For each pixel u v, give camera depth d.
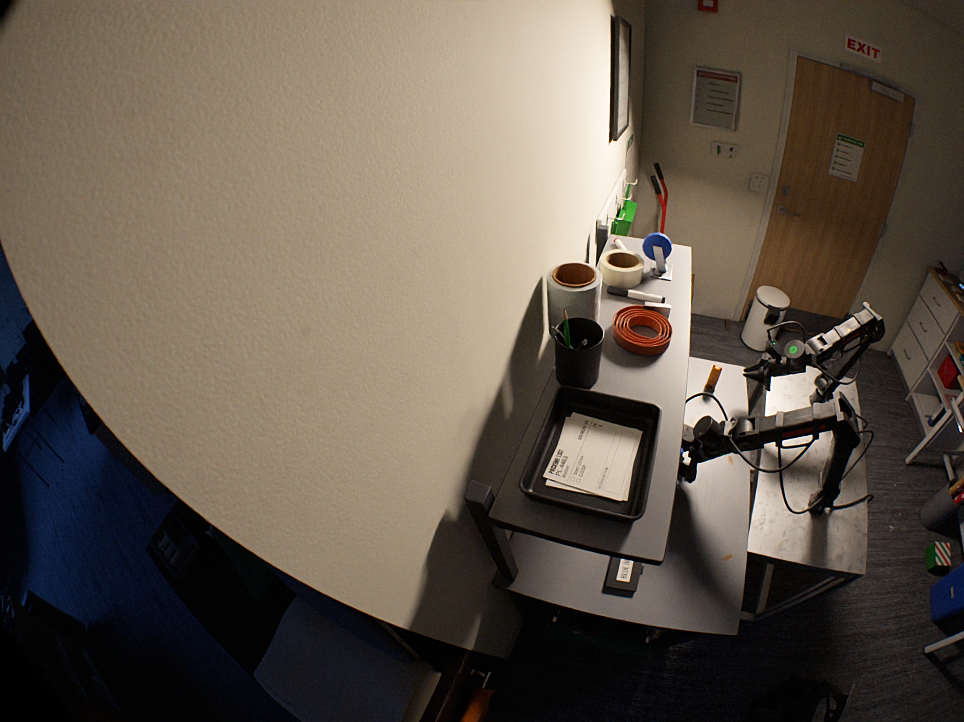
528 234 0.614
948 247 1.743
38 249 0.051
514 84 0.447
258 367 0.191
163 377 0.127
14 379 1.321
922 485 1.486
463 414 0.496
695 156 2.244
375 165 0.258
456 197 0.382
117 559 1.067
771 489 0.924
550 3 0.488
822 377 1.076
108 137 0.074
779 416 0.744
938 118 1.310
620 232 1.591
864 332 0.891
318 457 0.249
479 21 0.329
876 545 1.313
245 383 0.182
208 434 0.156
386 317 0.311
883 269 2.117
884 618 0.971
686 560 0.776
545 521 0.478
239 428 0.178
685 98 2.033
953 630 0.666
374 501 0.324
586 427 0.594
